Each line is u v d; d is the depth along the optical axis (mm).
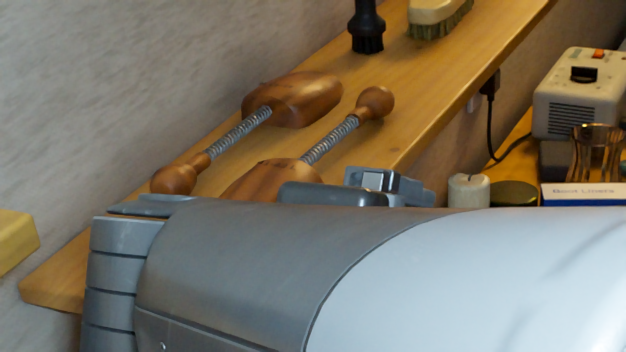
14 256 376
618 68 1593
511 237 161
